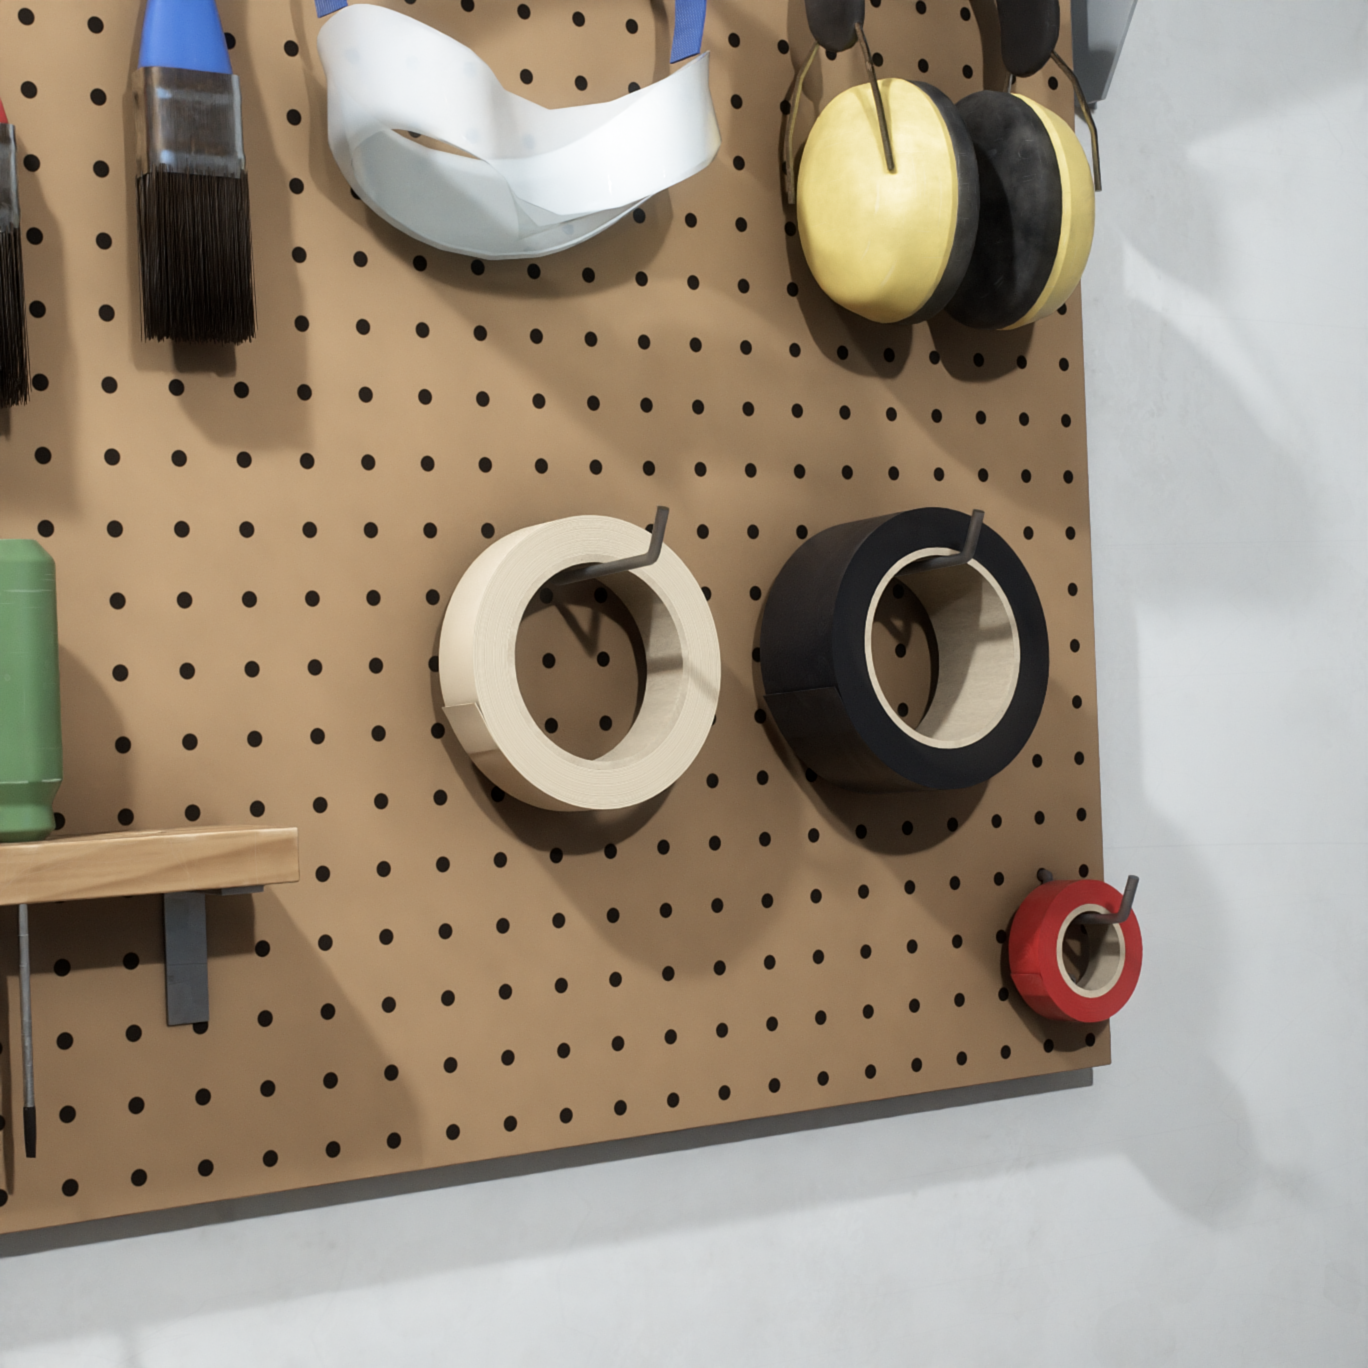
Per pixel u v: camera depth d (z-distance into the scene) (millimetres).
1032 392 1190
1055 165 1092
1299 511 1322
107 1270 955
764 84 1108
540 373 1042
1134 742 1254
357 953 989
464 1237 1040
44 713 877
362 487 995
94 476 935
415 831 1005
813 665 1058
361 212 998
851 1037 1122
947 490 1160
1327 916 1326
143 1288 963
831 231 1073
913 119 1060
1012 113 1098
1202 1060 1274
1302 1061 1313
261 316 973
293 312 981
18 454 919
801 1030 1107
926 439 1154
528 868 1033
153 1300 965
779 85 1113
